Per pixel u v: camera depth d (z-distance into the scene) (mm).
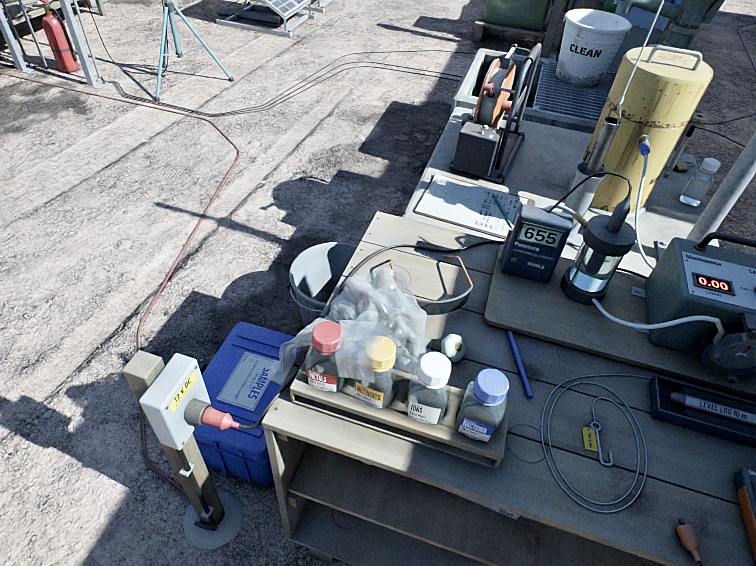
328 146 2548
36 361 1537
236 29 3641
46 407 1430
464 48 3643
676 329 883
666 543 693
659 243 1402
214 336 1647
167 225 2032
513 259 1002
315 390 782
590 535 698
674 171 1704
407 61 3404
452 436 740
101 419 1415
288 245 1990
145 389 789
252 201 2180
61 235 1952
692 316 826
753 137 1104
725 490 752
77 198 2123
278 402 814
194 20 3723
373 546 1163
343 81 3113
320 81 3083
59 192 2144
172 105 2752
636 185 1416
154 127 2578
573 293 985
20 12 3171
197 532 1207
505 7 3579
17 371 1508
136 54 3221
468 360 898
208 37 3500
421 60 3430
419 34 3790
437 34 3819
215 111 2740
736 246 2162
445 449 764
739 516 726
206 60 3218
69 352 1568
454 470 750
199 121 2651
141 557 1173
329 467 1039
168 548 1190
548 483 745
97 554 1171
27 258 1851
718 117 3077
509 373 882
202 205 2140
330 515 1207
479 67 2436
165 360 1569
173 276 1830
